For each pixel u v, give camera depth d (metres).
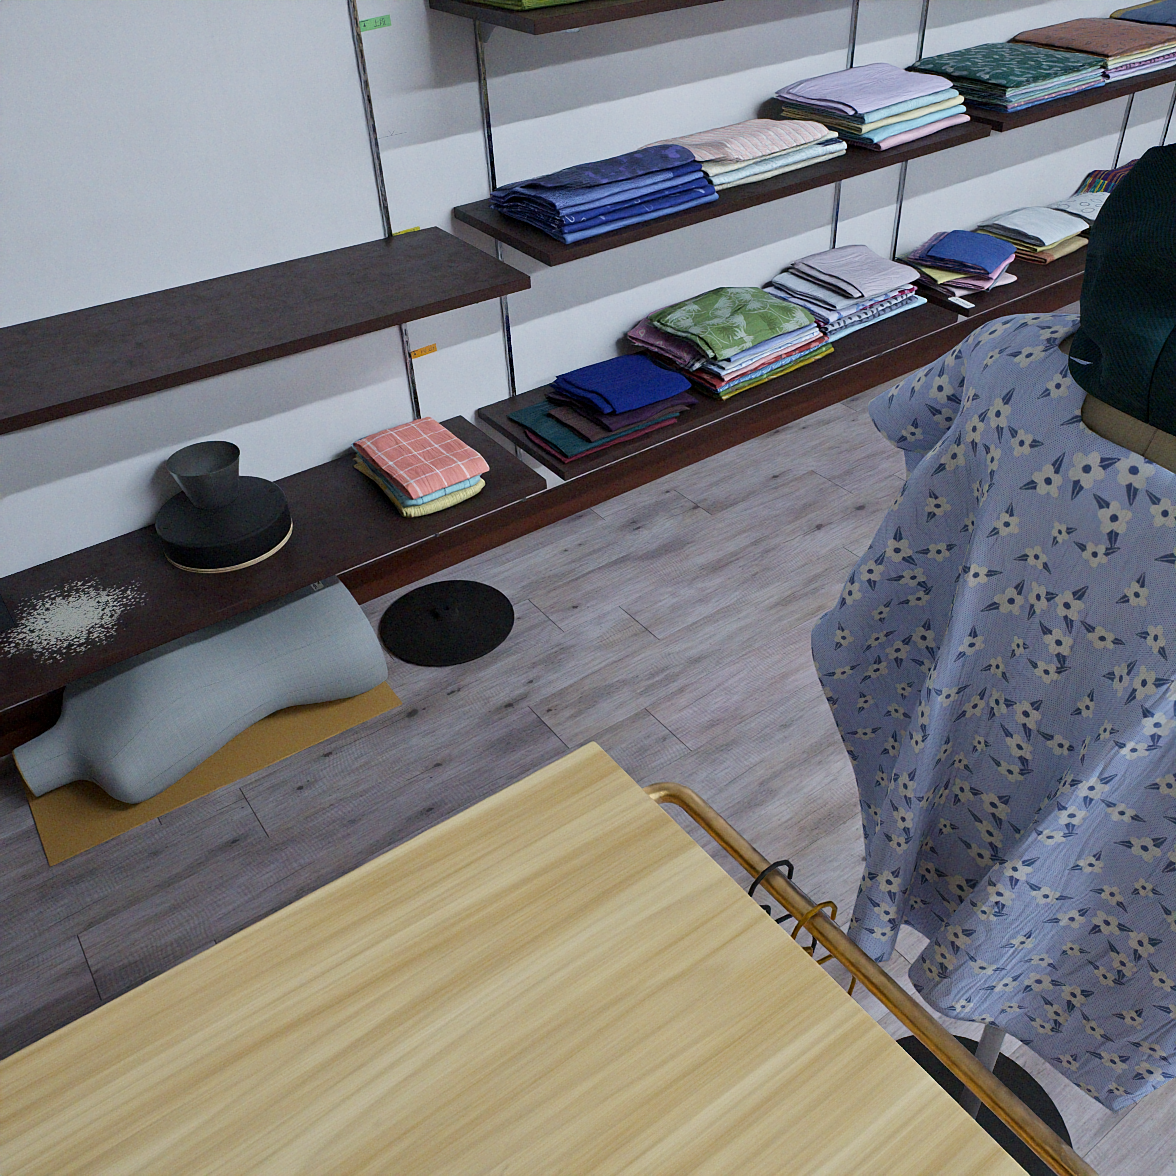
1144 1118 1.484
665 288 2.571
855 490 2.775
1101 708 0.839
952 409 0.962
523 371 2.445
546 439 2.252
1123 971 0.937
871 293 2.570
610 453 2.224
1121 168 3.319
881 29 2.572
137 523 2.081
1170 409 0.724
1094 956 0.956
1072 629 0.833
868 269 2.658
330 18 1.841
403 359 2.248
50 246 1.760
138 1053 0.718
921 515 0.944
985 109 2.530
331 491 2.153
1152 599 0.771
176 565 1.965
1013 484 0.833
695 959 0.756
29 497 1.937
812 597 2.431
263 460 2.173
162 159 1.795
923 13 2.616
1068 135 3.196
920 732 0.964
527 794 0.885
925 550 0.968
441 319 2.254
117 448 1.987
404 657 2.310
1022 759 0.926
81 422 1.926
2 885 1.888
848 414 3.094
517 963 0.760
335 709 2.202
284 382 2.117
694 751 2.070
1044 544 0.835
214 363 1.640
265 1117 0.680
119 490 2.028
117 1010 0.744
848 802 1.953
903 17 2.594
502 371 2.411
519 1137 0.663
